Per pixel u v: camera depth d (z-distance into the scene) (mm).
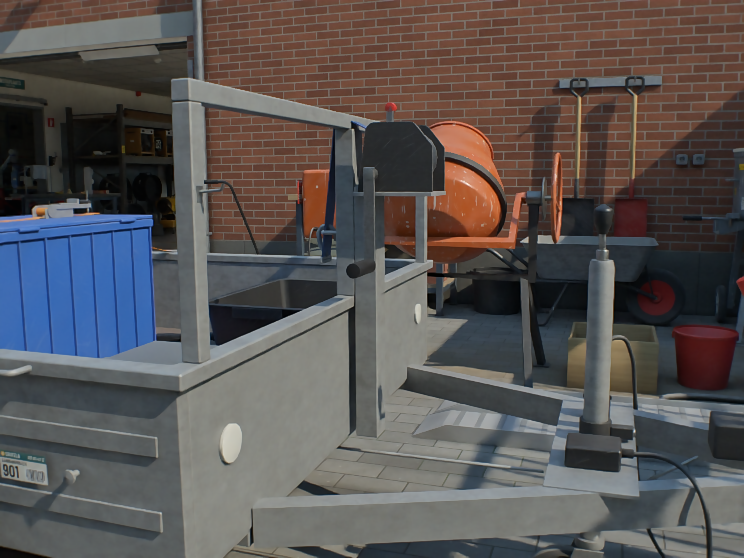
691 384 3308
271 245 6077
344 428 1572
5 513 1088
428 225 3280
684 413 2845
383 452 1609
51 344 1718
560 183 3482
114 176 12490
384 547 1907
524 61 5227
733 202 4431
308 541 1179
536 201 3328
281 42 5810
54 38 6511
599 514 1214
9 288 1592
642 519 1222
